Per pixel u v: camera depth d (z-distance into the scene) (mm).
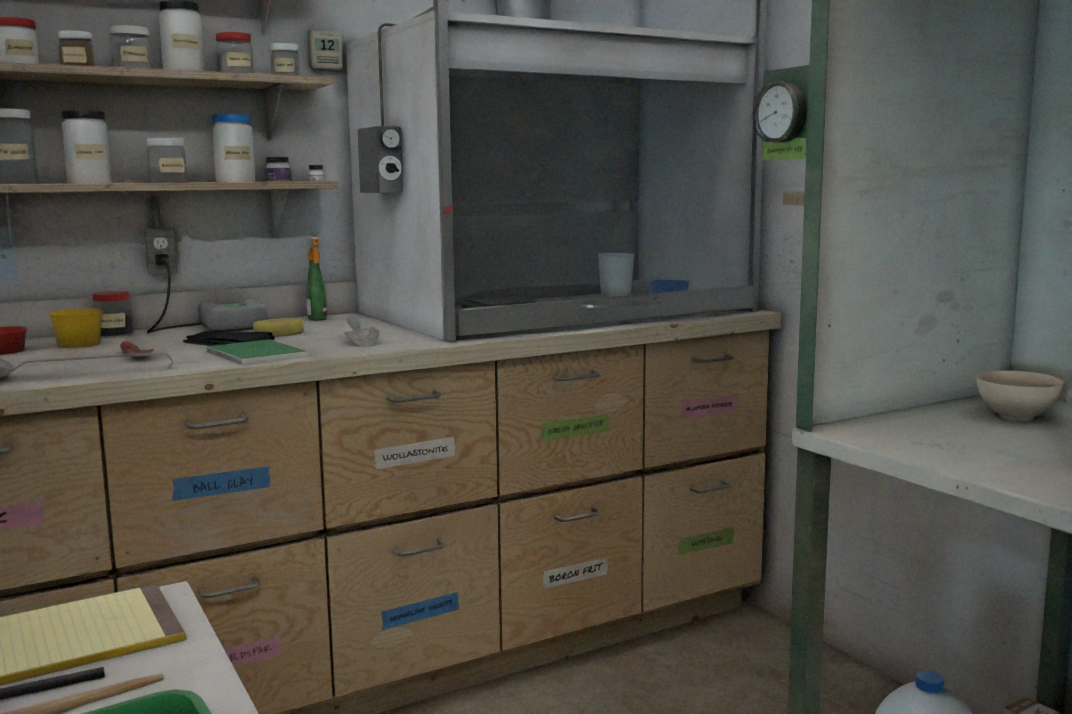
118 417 1886
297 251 2688
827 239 1566
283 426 2052
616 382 2468
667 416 2567
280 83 2420
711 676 2506
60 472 1849
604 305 2395
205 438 1975
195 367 1968
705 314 2658
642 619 2724
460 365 2239
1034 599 2119
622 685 2466
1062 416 1658
